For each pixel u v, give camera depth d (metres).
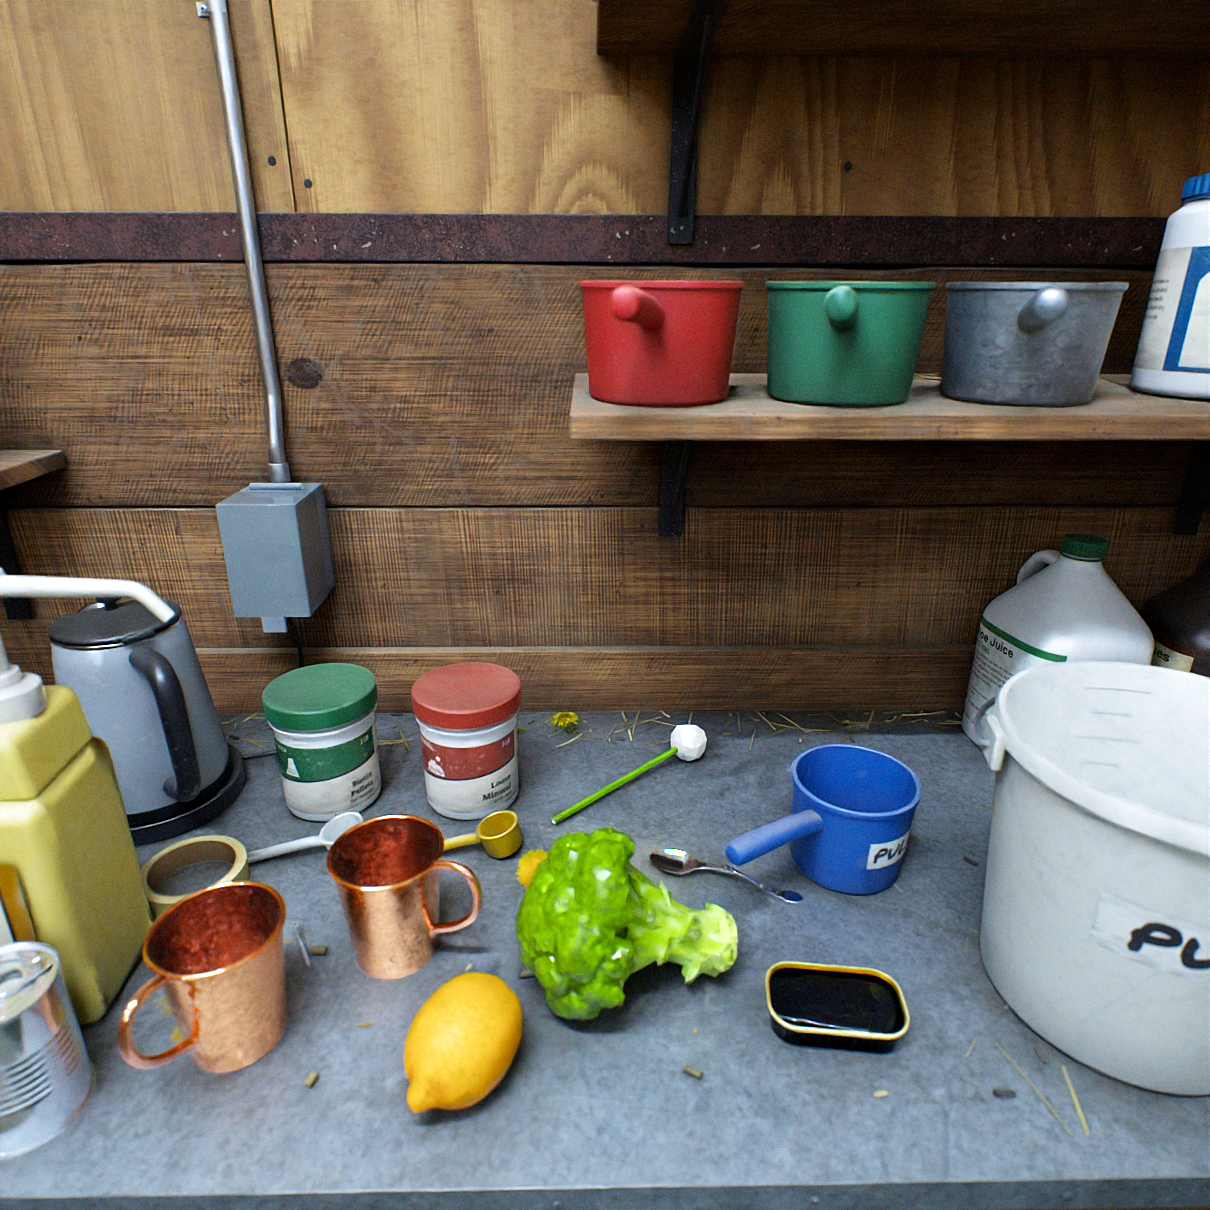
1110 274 0.918
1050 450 0.991
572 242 0.893
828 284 0.646
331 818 0.850
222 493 0.991
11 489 0.984
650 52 0.814
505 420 0.965
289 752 0.824
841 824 0.725
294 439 0.968
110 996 0.628
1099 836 0.524
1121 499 1.015
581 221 0.885
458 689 0.845
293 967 0.674
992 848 0.643
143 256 0.890
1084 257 0.908
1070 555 0.906
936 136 0.865
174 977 0.536
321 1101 0.564
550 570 1.037
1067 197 0.889
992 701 0.677
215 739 0.874
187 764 0.771
